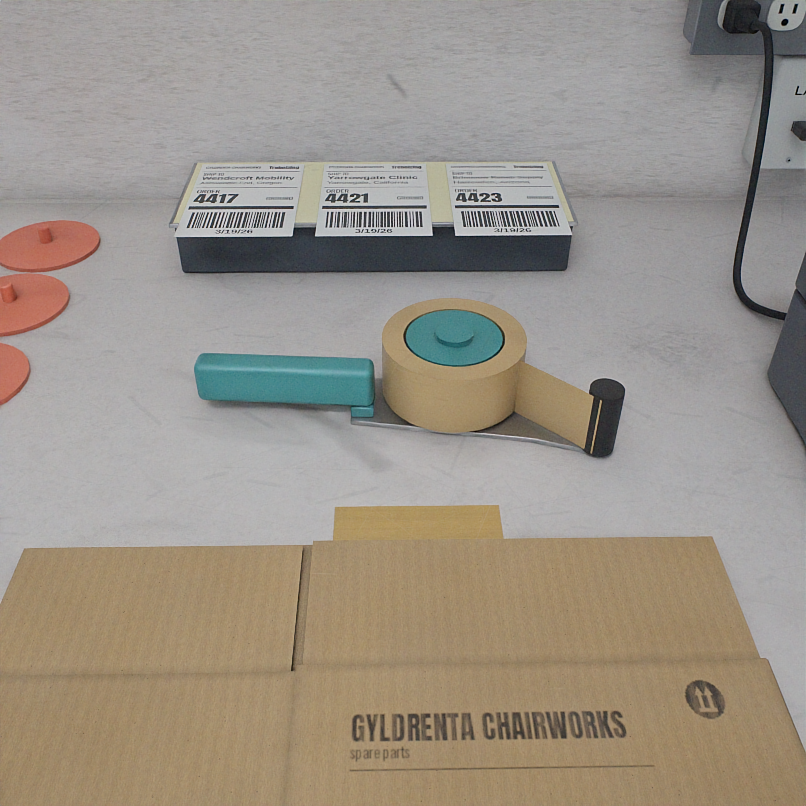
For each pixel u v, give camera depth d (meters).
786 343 0.647
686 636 0.490
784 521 0.570
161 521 0.568
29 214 0.912
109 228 0.888
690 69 0.878
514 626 0.495
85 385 0.681
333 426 0.644
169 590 0.514
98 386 0.681
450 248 0.804
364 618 0.499
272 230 0.756
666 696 0.460
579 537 0.558
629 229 0.891
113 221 0.900
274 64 0.868
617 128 0.915
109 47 0.854
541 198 0.808
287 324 0.750
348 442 0.630
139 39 0.850
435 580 0.521
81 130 0.906
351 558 0.534
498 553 0.538
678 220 0.907
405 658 0.478
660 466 0.611
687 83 0.887
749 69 0.879
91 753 0.433
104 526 0.564
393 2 0.833
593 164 0.940
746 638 0.489
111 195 0.952
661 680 0.468
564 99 0.895
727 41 0.815
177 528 0.563
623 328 0.748
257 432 0.638
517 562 0.532
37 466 0.608
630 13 0.844
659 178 0.951
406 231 0.756
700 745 0.438
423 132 0.914
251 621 0.497
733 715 0.451
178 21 0.841
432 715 0.451
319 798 0.416
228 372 0.626
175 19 0.839
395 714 0.451
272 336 0.736
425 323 0.655
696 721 0.449
